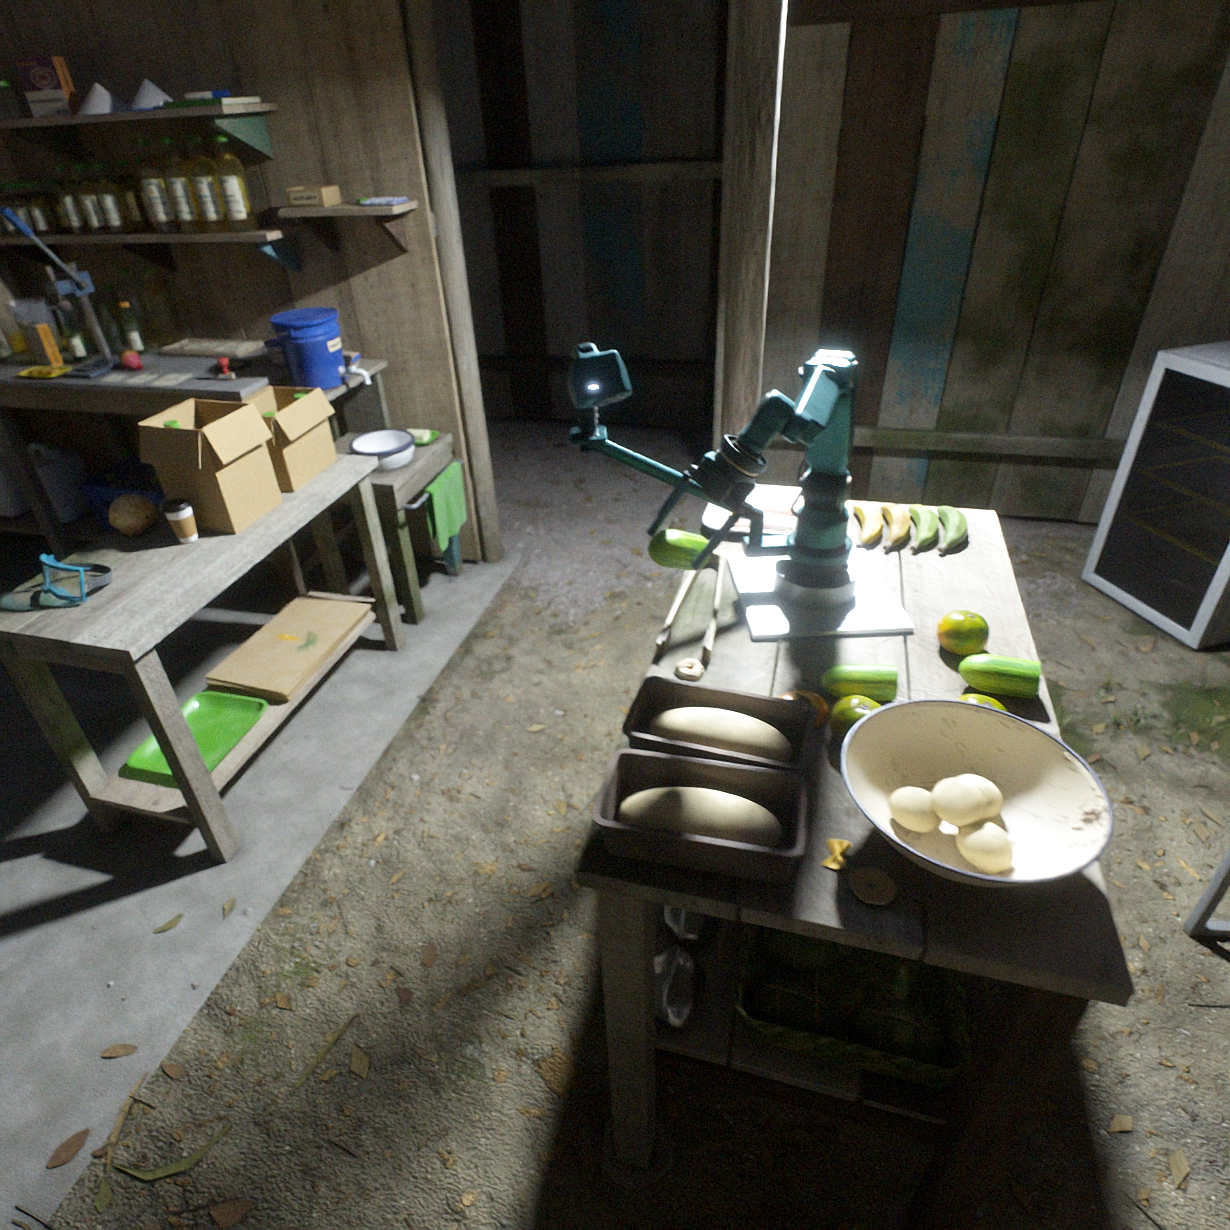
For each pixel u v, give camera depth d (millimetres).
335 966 1793
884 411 3268
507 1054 1606
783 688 1231
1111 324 2870
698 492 1344
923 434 3230
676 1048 1294
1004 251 2844
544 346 4424
